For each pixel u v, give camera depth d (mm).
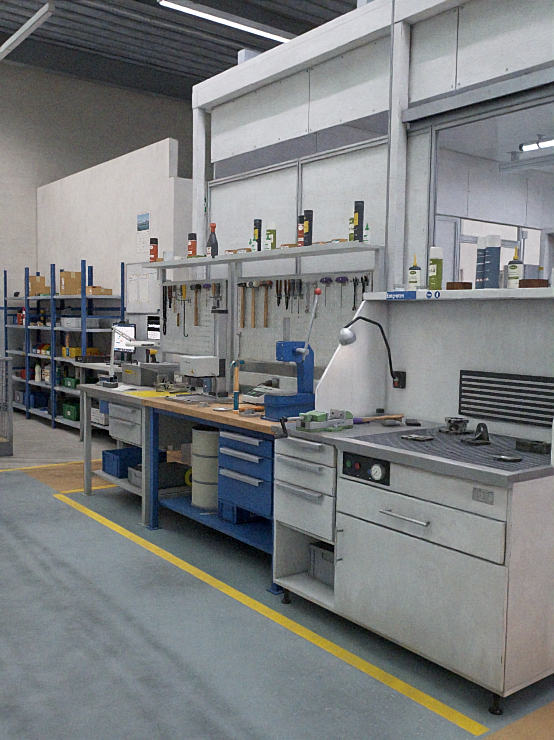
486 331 3433
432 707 2628
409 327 3817
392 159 3934
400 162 3919
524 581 2557
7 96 10126
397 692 2730
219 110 5418
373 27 4008
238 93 5146
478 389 3452
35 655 2980
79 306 9354
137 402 4761
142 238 7888
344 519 3131
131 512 5158
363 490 3031
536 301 3217
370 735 2446
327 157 4476
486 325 3432
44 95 10432
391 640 2959
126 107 11198
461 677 2853
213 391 4688
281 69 4668
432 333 3695
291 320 4566
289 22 8706
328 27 4302
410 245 3974
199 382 5685
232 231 5349
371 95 4161
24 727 2462
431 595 2754
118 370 7120
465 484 2634
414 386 3803
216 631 3232
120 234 8326
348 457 3121
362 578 3054
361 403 3854
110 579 3846
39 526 4785
